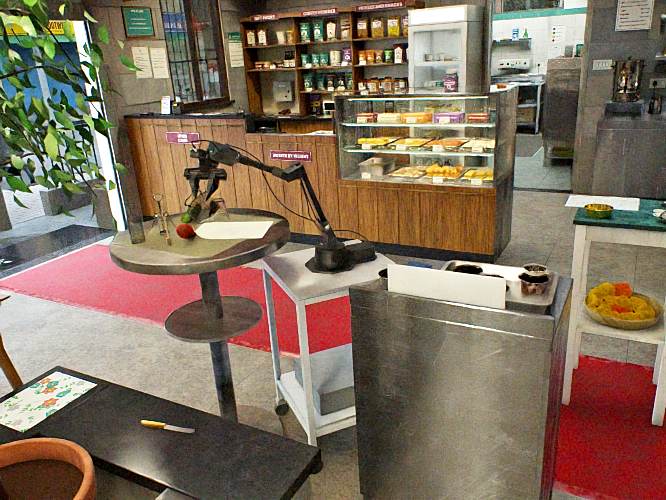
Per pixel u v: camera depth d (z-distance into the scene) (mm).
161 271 1919
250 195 5185
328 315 3690
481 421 1668
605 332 2446
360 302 1730
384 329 1724
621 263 4213
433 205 4360
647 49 5342
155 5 5825
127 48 5578
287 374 2649
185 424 1967
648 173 5148
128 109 5672
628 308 2609
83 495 1529
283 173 2097
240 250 1992
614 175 5287
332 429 2293
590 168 5922
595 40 5518
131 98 5689
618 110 5601
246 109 7338
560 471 2256
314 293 2067
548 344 1485
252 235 2143
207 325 2287
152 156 5620
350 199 4696
